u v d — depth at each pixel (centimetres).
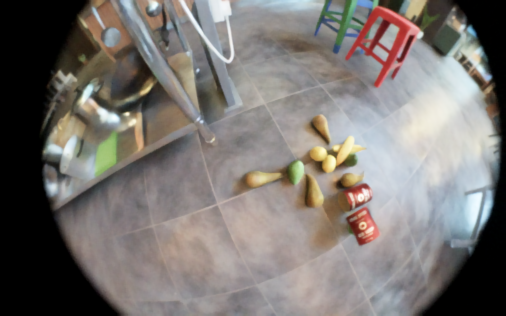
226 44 94.9
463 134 63.4
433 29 149.3
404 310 19.5
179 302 27.3
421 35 176.0
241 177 52.4
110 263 27.7
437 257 28.6
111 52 98.3
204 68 81.2
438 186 46.4
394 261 34.0
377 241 39.5
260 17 125.3
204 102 68.1
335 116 64.7
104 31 26.6
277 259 39.3
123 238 35.9
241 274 36.3
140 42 14.7
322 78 76.4
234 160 55.2
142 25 12.9
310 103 67.7
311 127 61.8
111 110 43.5
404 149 57.2
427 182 48.3
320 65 82.3
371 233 30.3
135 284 26.5
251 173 47.4
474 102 99.5
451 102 82.6
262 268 37.7
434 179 48.5
